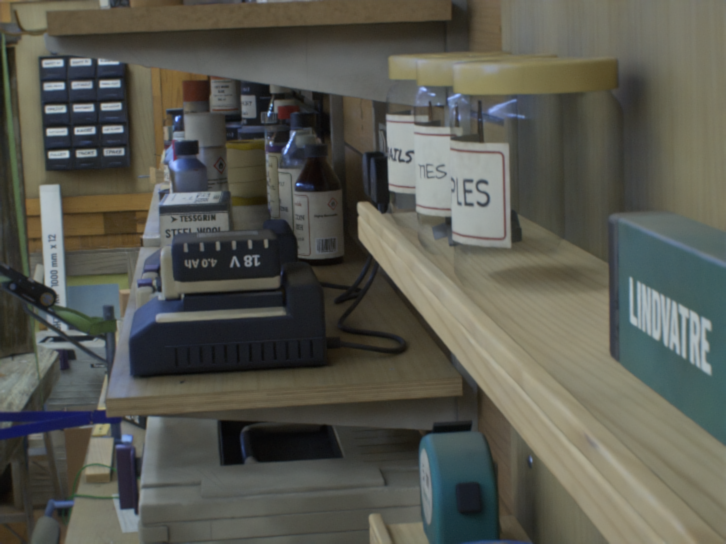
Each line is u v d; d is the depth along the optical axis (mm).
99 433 3105
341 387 1419
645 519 348
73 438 4326
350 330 1652
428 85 758
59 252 5500
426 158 763
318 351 1481
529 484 942
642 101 660
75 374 5090
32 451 5006
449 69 746
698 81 585
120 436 3050
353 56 1417
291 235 1848
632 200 684
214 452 1596
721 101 560
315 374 1463
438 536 901
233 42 1403
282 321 1475
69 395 5103
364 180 1792
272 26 1362
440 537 900
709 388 419
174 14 1351
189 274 1495
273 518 1460
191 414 1453
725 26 552
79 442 4331
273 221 1963
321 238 2121
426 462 926
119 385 1447
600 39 722
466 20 1417
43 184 5594
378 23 1416
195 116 2399
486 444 921
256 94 3089
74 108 5470
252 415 1460
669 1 615
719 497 367
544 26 835
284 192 2208
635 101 671
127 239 5669
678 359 445
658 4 629
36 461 5145
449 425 938
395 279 780
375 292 1903
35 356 4429
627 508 364
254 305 1505
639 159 669
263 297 1505
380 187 1685
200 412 1454
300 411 1464
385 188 1686
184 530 1452
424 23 1420
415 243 816
